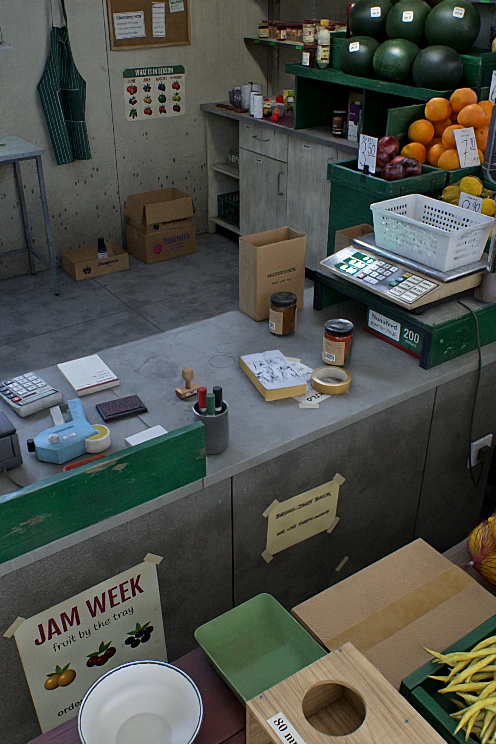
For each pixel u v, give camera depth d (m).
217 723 1.002
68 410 1.650
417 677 0.961
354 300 2.160
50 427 1.592
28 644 1.355
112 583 1.417
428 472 1.940
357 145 3.781
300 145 4.121
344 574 1.908
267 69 5.019
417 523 2.021
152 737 0.976
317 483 1.671
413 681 0.956
